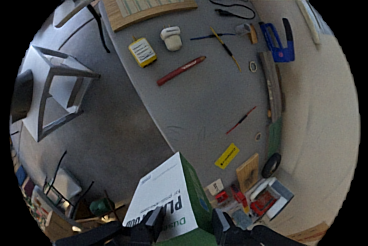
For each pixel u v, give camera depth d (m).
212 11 0.208
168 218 0.087
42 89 0.157
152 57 0.204
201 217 0.082
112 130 0.926
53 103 0.572
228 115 0.347
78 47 0.513
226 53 0.273
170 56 0.239
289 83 0.369
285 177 0.645
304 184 0.411
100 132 0.889
